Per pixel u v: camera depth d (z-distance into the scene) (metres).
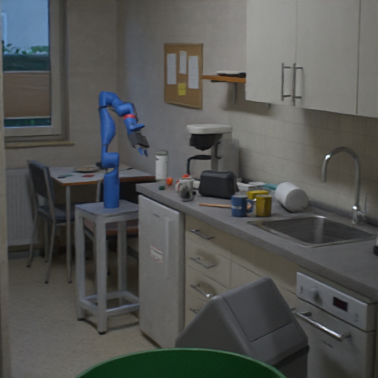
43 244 6.301
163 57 5.569
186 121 5.284
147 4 5.779
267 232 3.386
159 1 5.581
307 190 4.018
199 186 4.156
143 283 4.497
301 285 3.026
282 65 3.480
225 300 2.679
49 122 6.319
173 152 5.501
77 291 4.811
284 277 3.202
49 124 6.321
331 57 3.224
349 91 3.129
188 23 5.177
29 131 6.232
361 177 3.615
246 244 3.472
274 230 3.415
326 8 3.236
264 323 2.729
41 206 5.893
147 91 5.866
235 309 2.679
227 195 4.074
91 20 6.264
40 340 4.496
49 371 4.070
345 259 2.971
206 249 3.833
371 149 3.540
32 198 6.111
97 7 6.274
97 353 4.323
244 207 3.674
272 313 2.789
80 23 6.223
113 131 4.735
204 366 2.379
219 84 4.832
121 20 6.272
